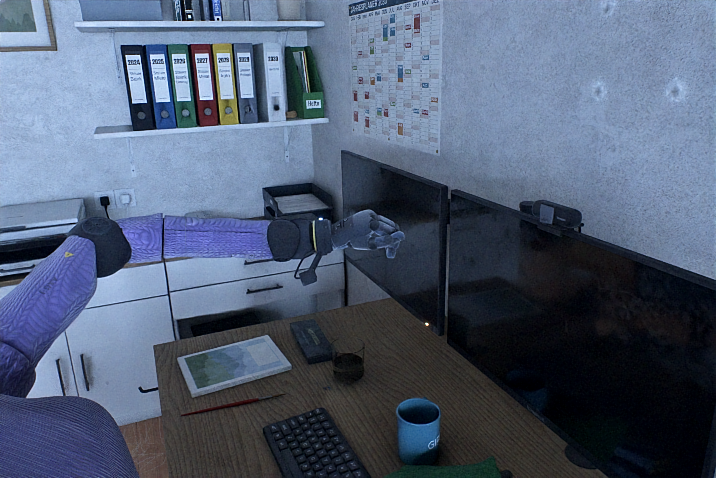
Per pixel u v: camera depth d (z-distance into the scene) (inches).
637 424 26.98
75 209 83.94
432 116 63.22
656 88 36.36
